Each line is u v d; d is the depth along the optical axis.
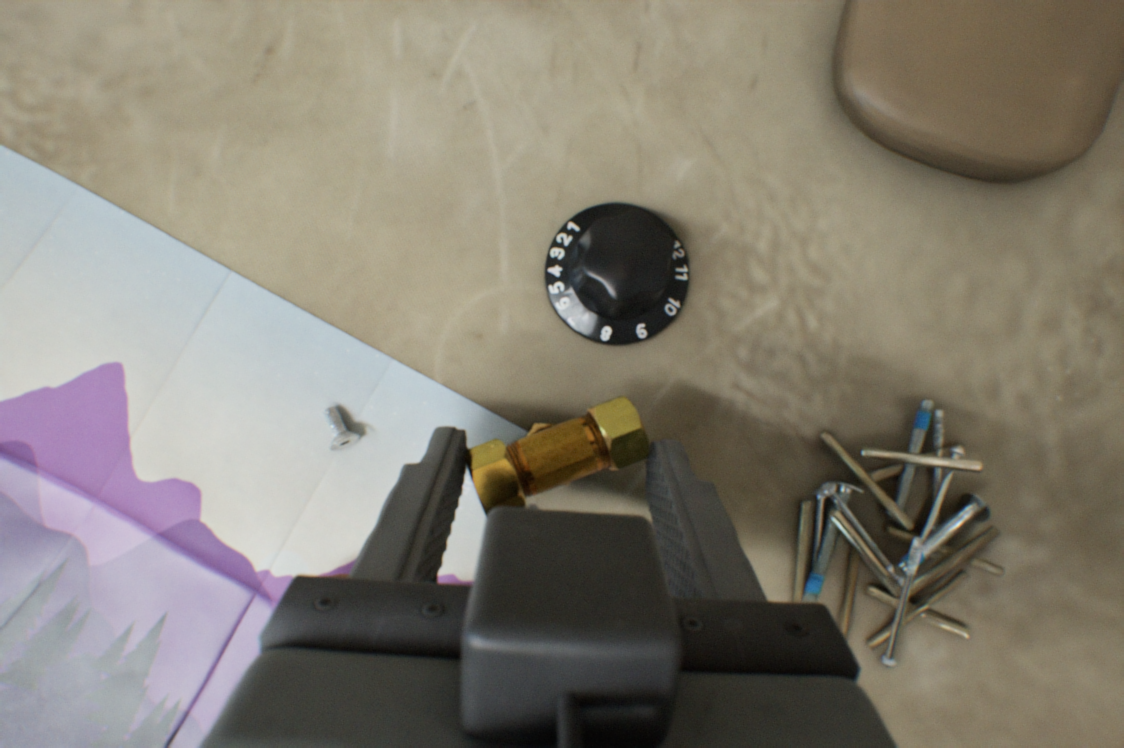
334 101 0.272
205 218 0.263
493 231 0.272
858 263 0.282
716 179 0.281
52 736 0.241
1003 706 0.268
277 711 0.099
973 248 0.287
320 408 0.259
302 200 0.267
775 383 0.274
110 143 0.263
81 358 0.254
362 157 0.271
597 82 0.281
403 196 0.270
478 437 0.262
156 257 0.260
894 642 0.258
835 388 0.276
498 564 0.105
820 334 0.278
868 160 0.287
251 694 0.102
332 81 0.273
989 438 0.279
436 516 0.181
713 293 0.276
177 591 0.248
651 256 0.240
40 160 0.261
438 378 0.264
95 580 0.247
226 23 0.272
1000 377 0.282
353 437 0.251
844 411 0.275
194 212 0.263
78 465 0.250
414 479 0.195
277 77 0.271
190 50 0.270
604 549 0.111
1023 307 0.286
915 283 0.283
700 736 0.101
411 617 0.123
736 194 0.281
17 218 0.257
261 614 0.250
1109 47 0.266
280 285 0.263
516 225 0.273
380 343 0.264
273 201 0.266
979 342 0.283
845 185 0.285
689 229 0.278
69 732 0.242
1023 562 0.275
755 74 0.287
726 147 0.283
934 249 0.285
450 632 0.120
